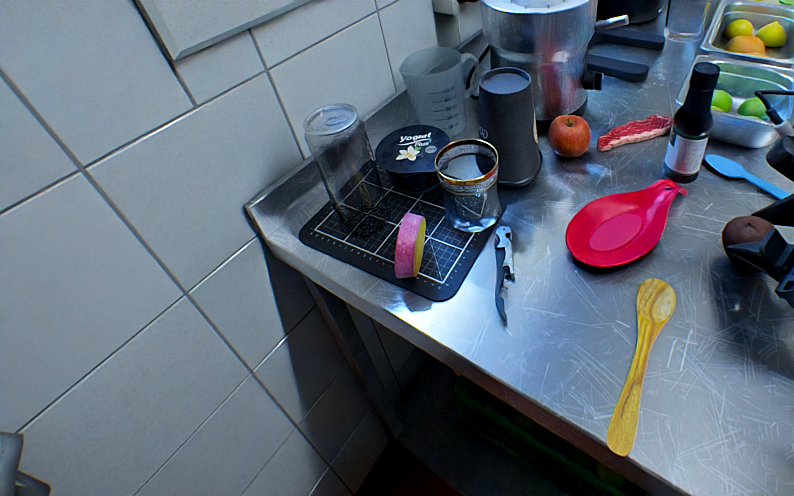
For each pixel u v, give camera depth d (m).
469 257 0.527
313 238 0.570
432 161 0.583
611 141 0.671
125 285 0.459
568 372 0.417
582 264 0.511
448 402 1.044
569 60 0.646
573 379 0.411
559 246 0.533
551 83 0.656
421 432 0.999
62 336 0.423
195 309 0.535
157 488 0.556
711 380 0.402
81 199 0.407
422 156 0.593
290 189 0.591
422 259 0.530
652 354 0.424
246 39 0.501
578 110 0.709
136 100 0.424
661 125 0.694
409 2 0.720
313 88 0.599
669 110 0.740
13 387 0.400
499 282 0.487
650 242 0.509
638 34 0.934
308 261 0.545
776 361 0.410
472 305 0.480
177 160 0.471
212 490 0.634
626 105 0.761
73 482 0.467
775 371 0.404
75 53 0.376
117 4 0.391
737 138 0.641
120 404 0.488
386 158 0.595
